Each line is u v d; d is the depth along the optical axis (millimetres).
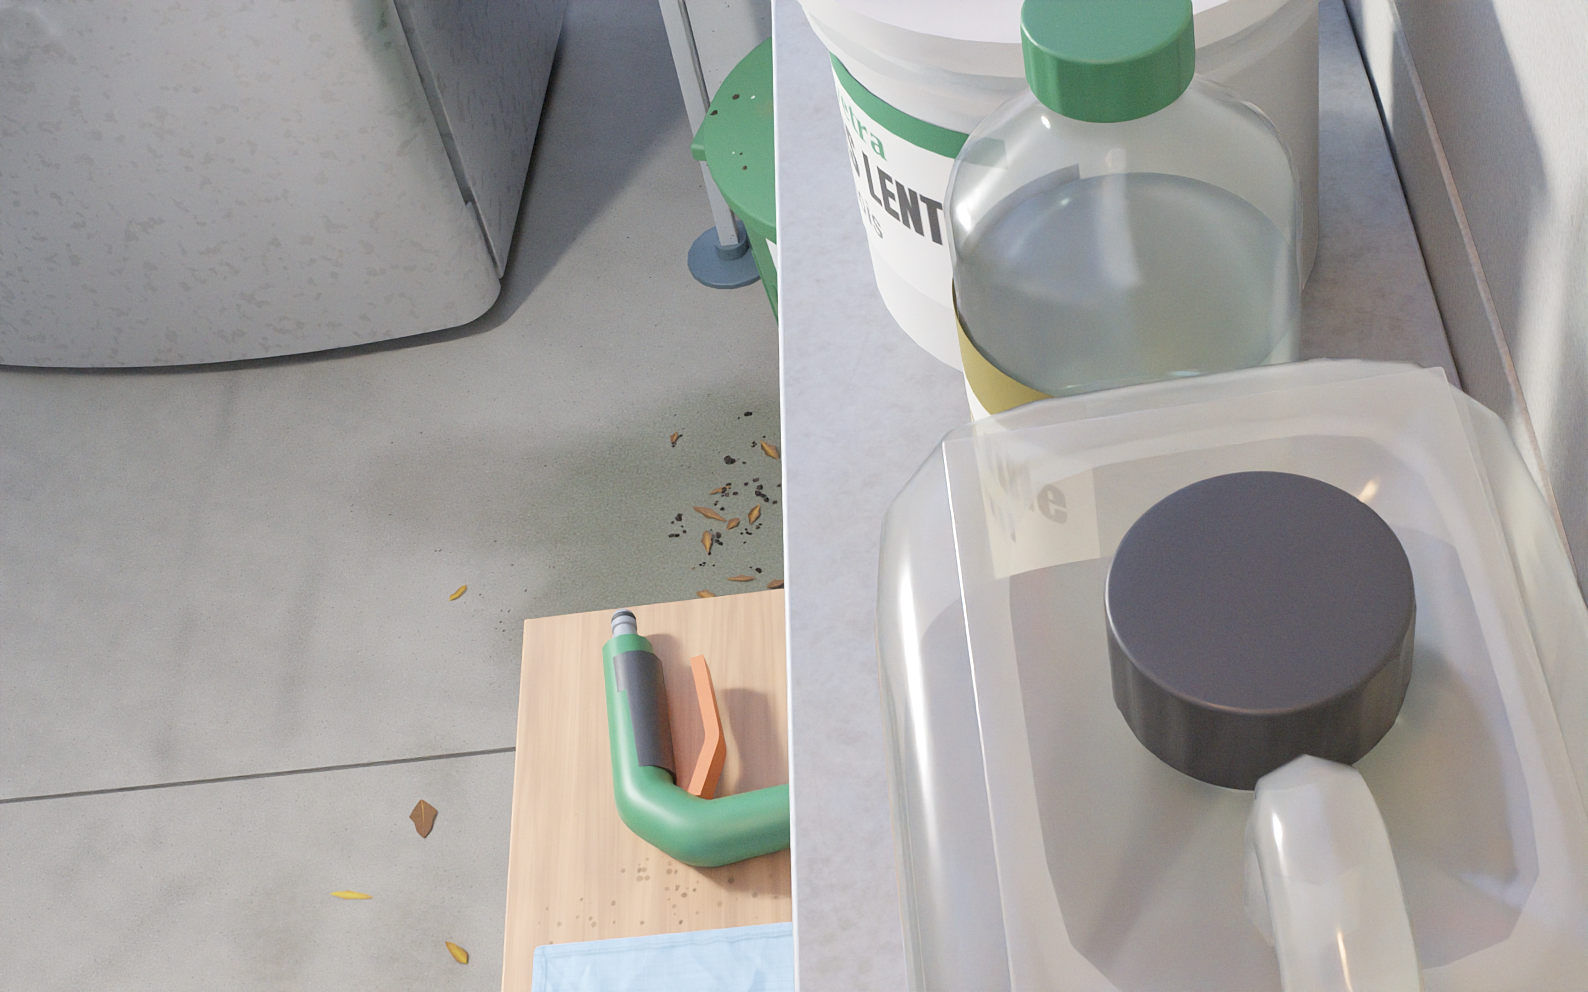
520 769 1355
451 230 2641
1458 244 693
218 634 2538
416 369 2763
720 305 2748
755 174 2227
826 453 731
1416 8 707
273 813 2365
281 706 2456
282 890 2299
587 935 1273
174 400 2800
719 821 1263
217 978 2242
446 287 2693
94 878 2345
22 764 2461
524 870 1308
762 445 2586
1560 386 579
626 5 3173
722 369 2677
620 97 3040
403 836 2320
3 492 2746
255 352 2756
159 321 2723
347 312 2708
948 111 653
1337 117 795
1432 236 736
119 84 2435
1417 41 713
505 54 2828
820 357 759
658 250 2829
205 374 2821
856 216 801
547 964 1263
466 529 2580
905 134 673
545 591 2502
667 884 1287
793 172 821
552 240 2874
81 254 2645
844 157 822
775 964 1241
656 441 2620
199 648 2529
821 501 718
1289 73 665
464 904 2255
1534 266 591
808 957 614
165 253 2632
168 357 2772
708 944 1256
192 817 2378
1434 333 722
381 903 2271
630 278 2805
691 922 1268
